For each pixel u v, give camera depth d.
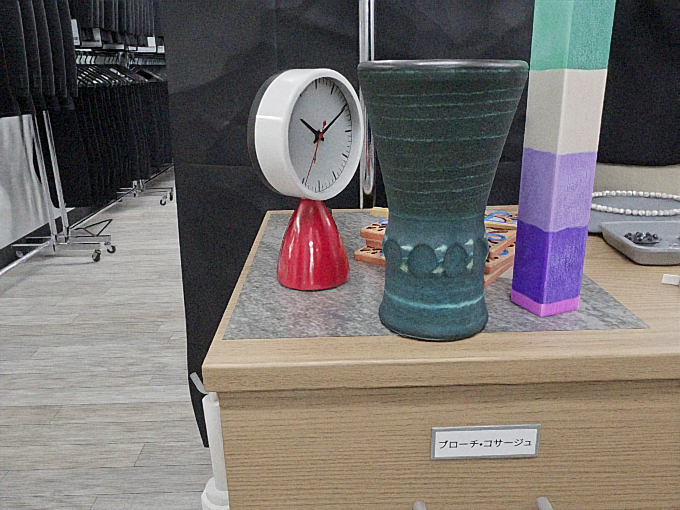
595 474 0.450
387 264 0.444
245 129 0.916
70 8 3.006
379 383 0.410
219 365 0.403
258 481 0.443
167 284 2.860
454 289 0.420
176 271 3.042
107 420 1.754
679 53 0.951
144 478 1.502
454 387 0.422
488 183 0.408
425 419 0.430
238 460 0.437
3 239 3.165
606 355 0.408
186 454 1.593
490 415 0.430
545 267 0.453
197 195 0.983
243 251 0.978
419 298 0.425
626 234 0.637
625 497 0.458
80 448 1.626
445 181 0.390
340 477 0.444
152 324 2.412
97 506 1.408
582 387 0.425
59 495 1.446
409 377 0.409
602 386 0.425
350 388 0.421
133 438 1.666
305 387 0.409
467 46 0.872
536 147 0.444
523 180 0.463
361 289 0.533
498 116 0.377
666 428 0.438
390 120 0.385
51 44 2.630
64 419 1.763
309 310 0.489
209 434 0.573
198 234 1.003
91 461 1.571
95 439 1.665
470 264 0.417
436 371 0.408
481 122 0.372
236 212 0.962
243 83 0.897
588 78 0.415
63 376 2.012
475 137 0.377
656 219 0.690
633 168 1.012
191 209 0.995
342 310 0.488
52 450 1.619
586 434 0.438
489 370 0.409
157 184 5.368
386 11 0.837
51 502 1.423
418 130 0.376
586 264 0.591
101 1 3.140
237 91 0.903
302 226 0.525
